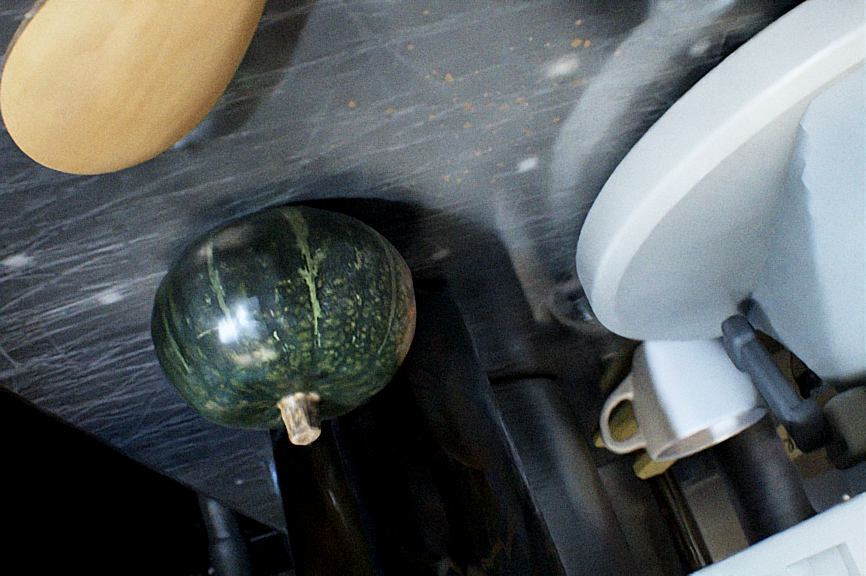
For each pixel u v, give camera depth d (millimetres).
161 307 235
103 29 159
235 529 1014
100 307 264
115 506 3482
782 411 308
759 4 238
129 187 219
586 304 399
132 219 231
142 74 169
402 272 247
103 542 3859
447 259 314
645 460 615
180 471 418
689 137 254
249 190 238
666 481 698
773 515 722
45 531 3324
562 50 229
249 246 224
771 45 236
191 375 231
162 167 217
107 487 3255
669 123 260
